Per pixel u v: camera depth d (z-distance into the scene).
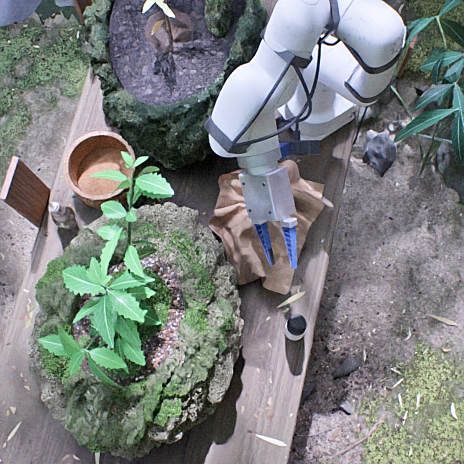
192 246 1.201
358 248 2.049
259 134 1.131
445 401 1.746
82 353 1.045
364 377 1.892
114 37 1.307
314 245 1.412
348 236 2.082
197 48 1.288
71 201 1.462
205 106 1.264
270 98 1.047
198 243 1.214
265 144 1.142
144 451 1.238
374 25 1.000
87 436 1.110
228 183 1.443
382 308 1.942
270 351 1.363
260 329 1.374
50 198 1.466
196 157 1.403
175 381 1.122
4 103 2.294
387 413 1.808
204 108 1.267
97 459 1.325
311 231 1.420
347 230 2.090
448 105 2.010
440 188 1.963
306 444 1.869
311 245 1.413
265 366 1.356
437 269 1.888
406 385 1.819
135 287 1.074
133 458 1.256
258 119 1.127
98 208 1.442
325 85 1.291
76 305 1.163
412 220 1.979
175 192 1.456
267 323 1.377
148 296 1.074
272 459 1.311
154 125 1.268
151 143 1.304
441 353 1.808
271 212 1.175
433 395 1.771
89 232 1.197
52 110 2.275
